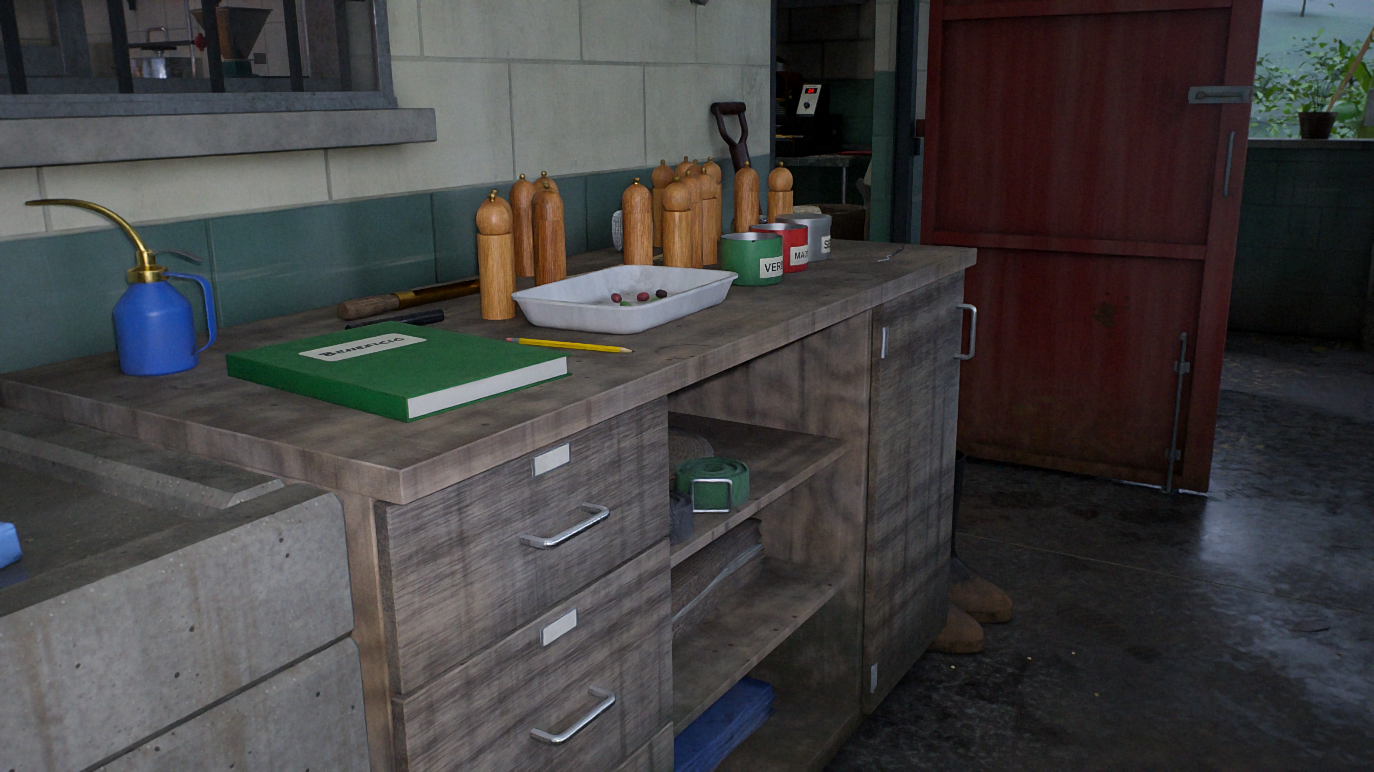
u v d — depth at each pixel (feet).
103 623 2.233
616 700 4.029
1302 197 16.738
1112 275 10.562
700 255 6.059
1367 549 9.264
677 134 7.608
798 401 6.073
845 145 19.776
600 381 3.745
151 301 3.854
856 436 5.932
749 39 8.275
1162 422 10.626
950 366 6.799
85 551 2.649
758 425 6.245
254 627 2.549
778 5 19.893
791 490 6.224
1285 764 6.354
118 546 2.665
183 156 4.287
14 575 2.548
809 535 6.227
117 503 2.915
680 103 7.592
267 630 2.581
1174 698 7.053
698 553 5.758
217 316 4.753
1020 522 9.938
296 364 3.699
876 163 11.615
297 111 4.793
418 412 3.341
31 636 2.112
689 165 7.217
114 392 3.689
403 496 2.902
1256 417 12.980
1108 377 10.792
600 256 6.606
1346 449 11.797
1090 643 7.764
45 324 4.141
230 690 2.514
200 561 2.409
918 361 6.302
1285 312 17.202
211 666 2.463
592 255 6.651
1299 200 16.768
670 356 4.086
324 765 2.783
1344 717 6.816
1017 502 10.418
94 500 2.942
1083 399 10.963
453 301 5.231
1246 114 9.607
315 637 2.707
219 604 2.461
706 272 5.201
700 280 5.213
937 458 6.806
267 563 2.558
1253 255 17.263
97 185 4.242
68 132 3.899
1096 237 10.559
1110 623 8.046
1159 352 10.498
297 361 3.741
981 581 8.124
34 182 4.044
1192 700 7.027
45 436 3.216
